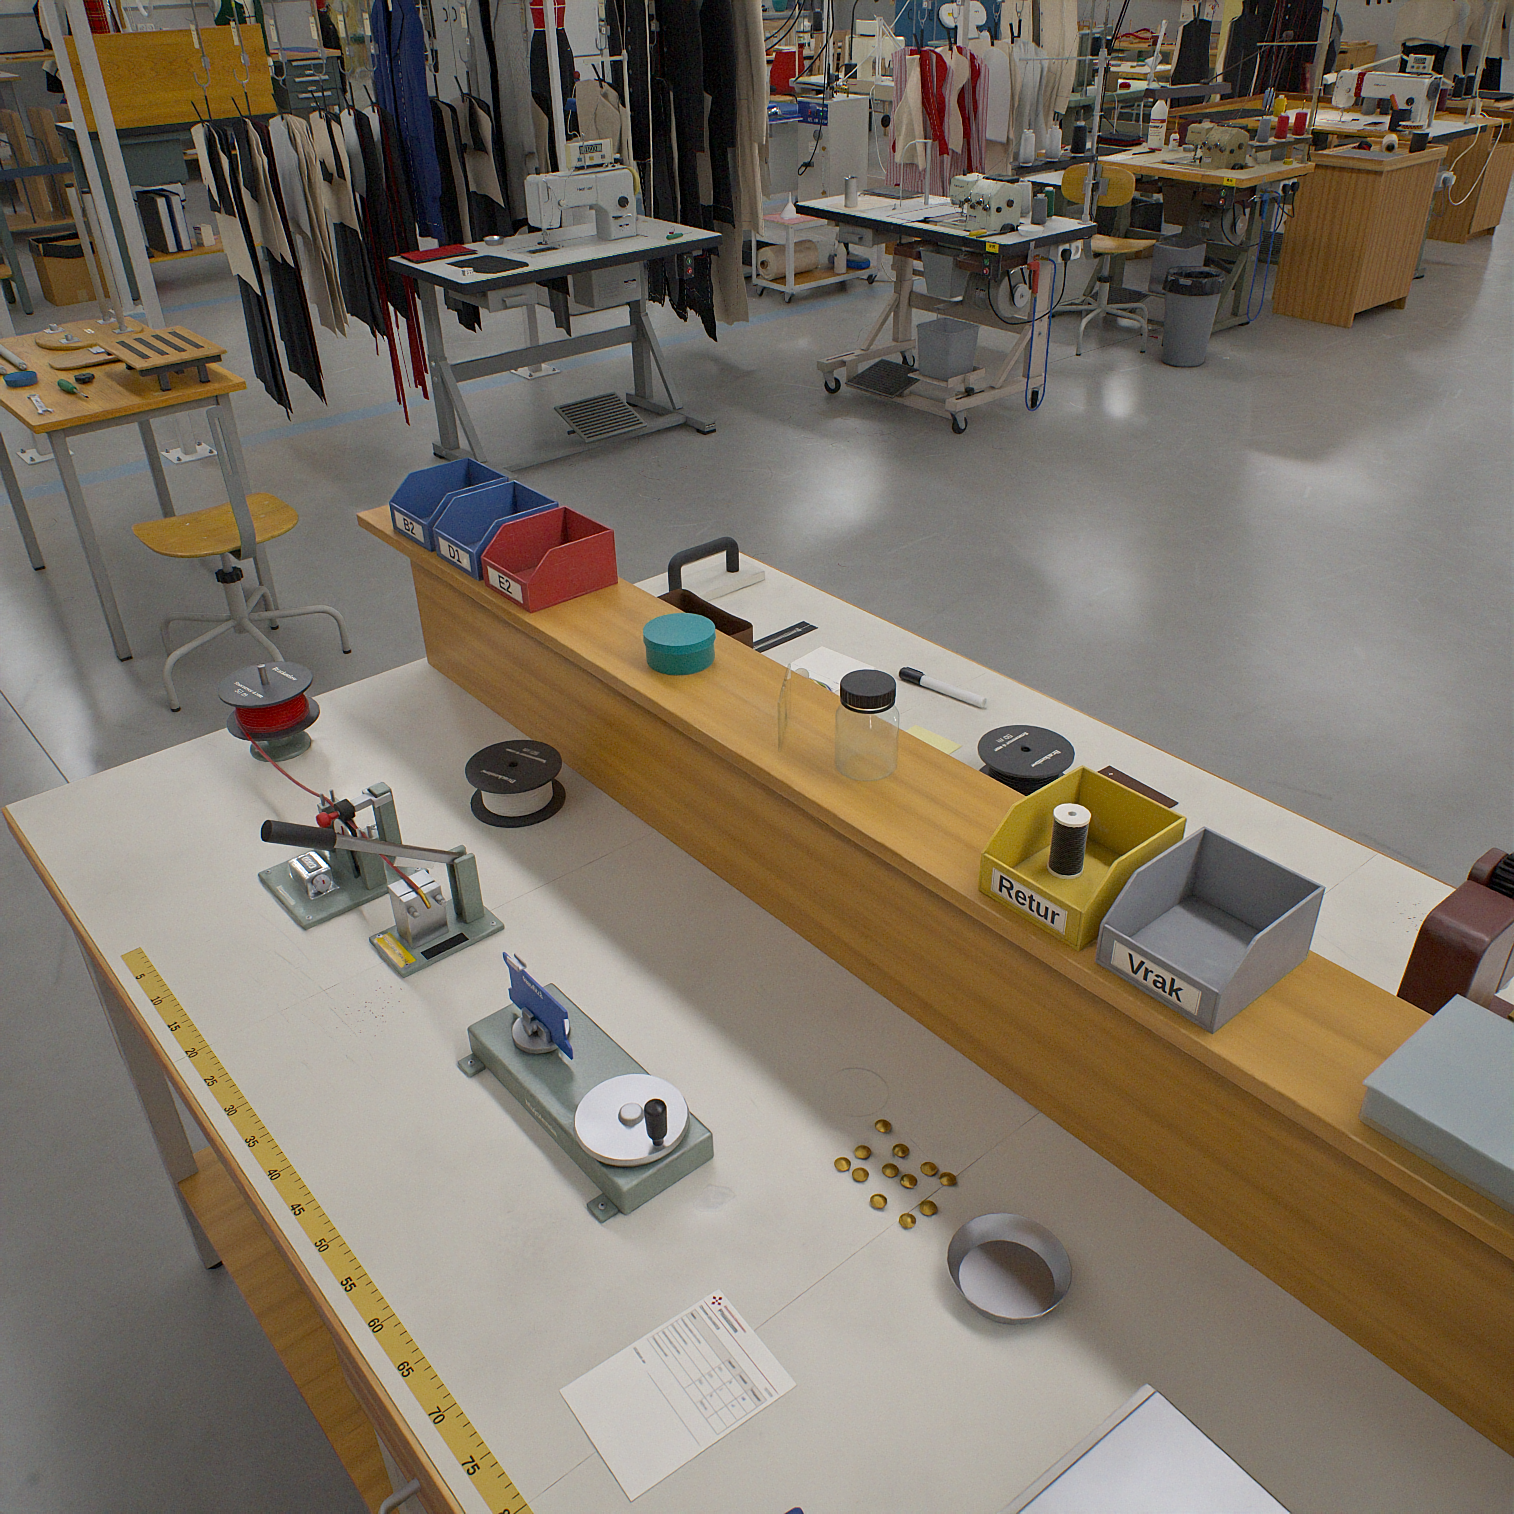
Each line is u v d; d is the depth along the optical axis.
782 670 1.430
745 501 4.946
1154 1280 1.084
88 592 4.386
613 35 5.646
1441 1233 0.931
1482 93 8.182
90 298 7.793
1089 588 4.259
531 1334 1.054
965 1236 1.107
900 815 1.197
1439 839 3.090
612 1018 1.354
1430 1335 0.972
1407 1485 0.940
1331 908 1.479
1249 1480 0.880
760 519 4.796
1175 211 6.410
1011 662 3.853
